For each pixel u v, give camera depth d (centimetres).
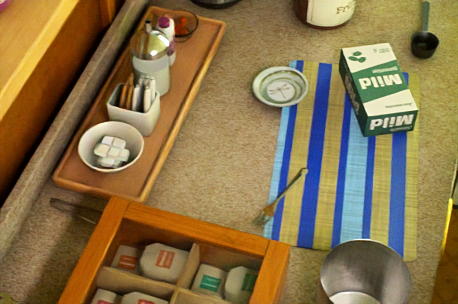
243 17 167.5
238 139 147.6
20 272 130.2
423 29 161.4
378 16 168.1
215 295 125.8
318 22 163.9
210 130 148.8
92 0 151.5
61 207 136.9
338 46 162.6
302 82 153.6
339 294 128.1
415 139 147.9
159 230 124.2
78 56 151.4
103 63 152.8
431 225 136.6
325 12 161.8
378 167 143.8
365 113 144.9
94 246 121.3
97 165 141.0
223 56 160.5
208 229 123.4
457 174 259.1
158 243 127.0
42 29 90.7
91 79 149.1
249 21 166.8
